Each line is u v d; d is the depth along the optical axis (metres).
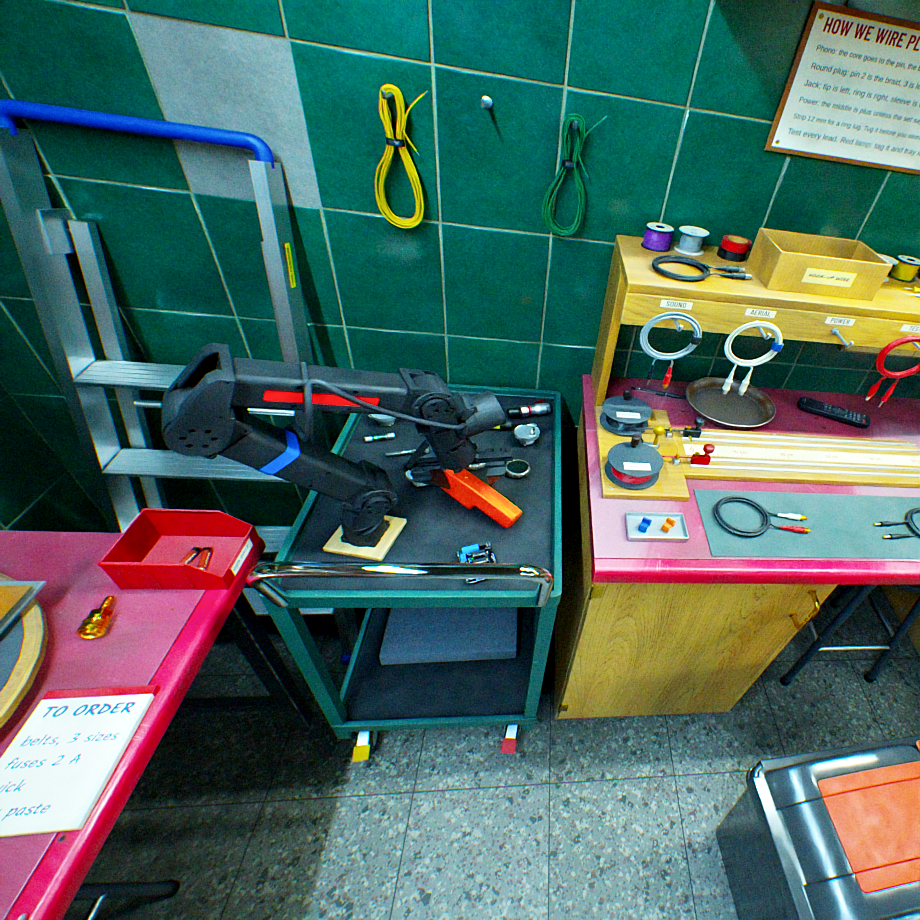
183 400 0.591
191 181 0.916
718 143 0.951
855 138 0.960
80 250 0.941
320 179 0.930
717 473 1.034
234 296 1.062
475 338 1.183
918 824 0.906
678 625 1.040
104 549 0.773
